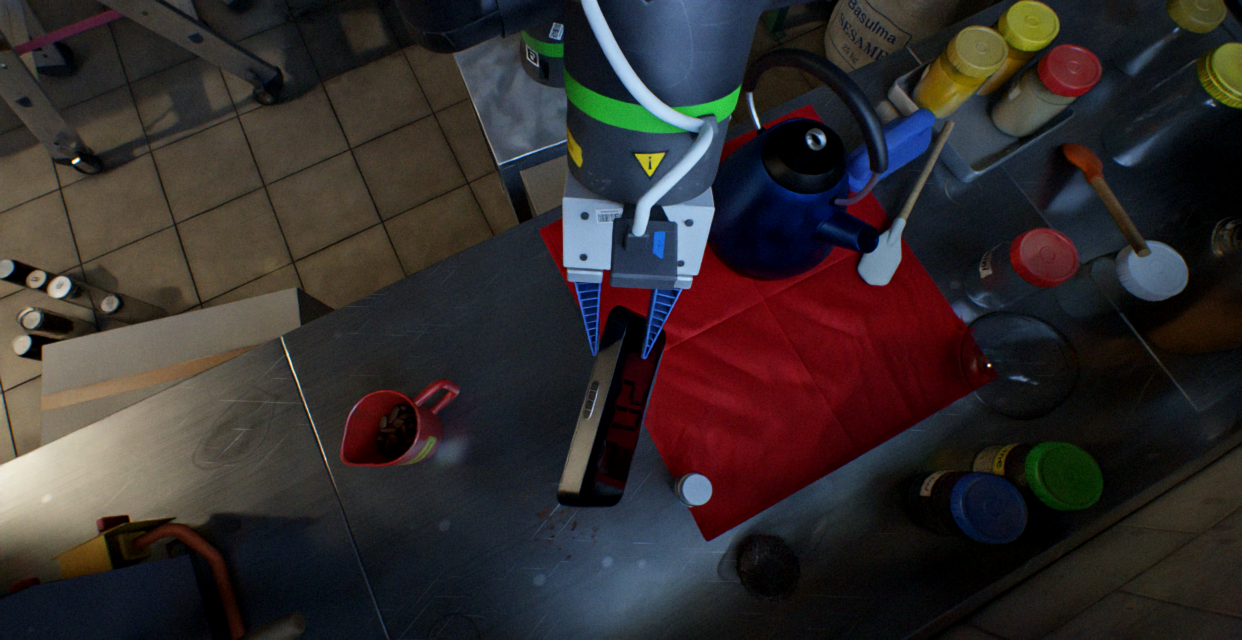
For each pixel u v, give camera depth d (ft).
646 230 0.896
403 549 2.077
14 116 5.960
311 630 2.004
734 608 2.018
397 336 2.301
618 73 0.793
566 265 1.336
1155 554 1.576
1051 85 2.234
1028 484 1.845
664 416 2.206
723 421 2.198
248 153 5.825
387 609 2.022
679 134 0.952
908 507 2.097
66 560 1.798
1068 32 2.703
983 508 1.786
